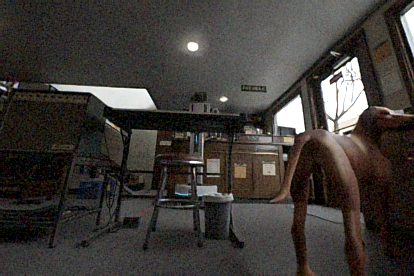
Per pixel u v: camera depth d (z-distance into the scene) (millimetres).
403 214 1044
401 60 1521
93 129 1161
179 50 2442
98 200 2262
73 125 1071
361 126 1028
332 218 1586
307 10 1809
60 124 1068
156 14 1903
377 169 882
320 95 2611
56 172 2838
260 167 2517
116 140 3253
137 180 3830
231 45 2319
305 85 2912
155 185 4164
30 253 755
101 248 825
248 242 955
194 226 1143
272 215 1668
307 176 715
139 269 653
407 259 782
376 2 1709
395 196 1093
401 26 1561
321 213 1803
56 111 1088
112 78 3210
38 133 1045
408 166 1032
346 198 571
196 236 1028
